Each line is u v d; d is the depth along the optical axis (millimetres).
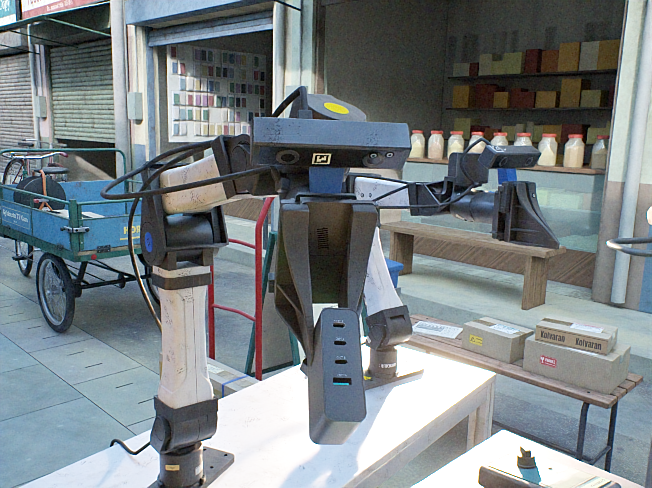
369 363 1329
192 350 838
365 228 484
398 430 1104
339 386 422
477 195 1063
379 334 1274
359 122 479
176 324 823
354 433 1089
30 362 3373
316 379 444
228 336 3865
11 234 4034
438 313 4265
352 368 431
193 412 847
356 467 980
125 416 2782
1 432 2615
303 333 486
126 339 3765
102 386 3090
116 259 5943
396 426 1119
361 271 486
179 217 825
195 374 846
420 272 5126
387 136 476
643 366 3330
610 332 2138
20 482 2260
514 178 1029
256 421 1123
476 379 1340
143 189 764
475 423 1386
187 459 878
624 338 3603
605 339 2072
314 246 504
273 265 2545
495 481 903
